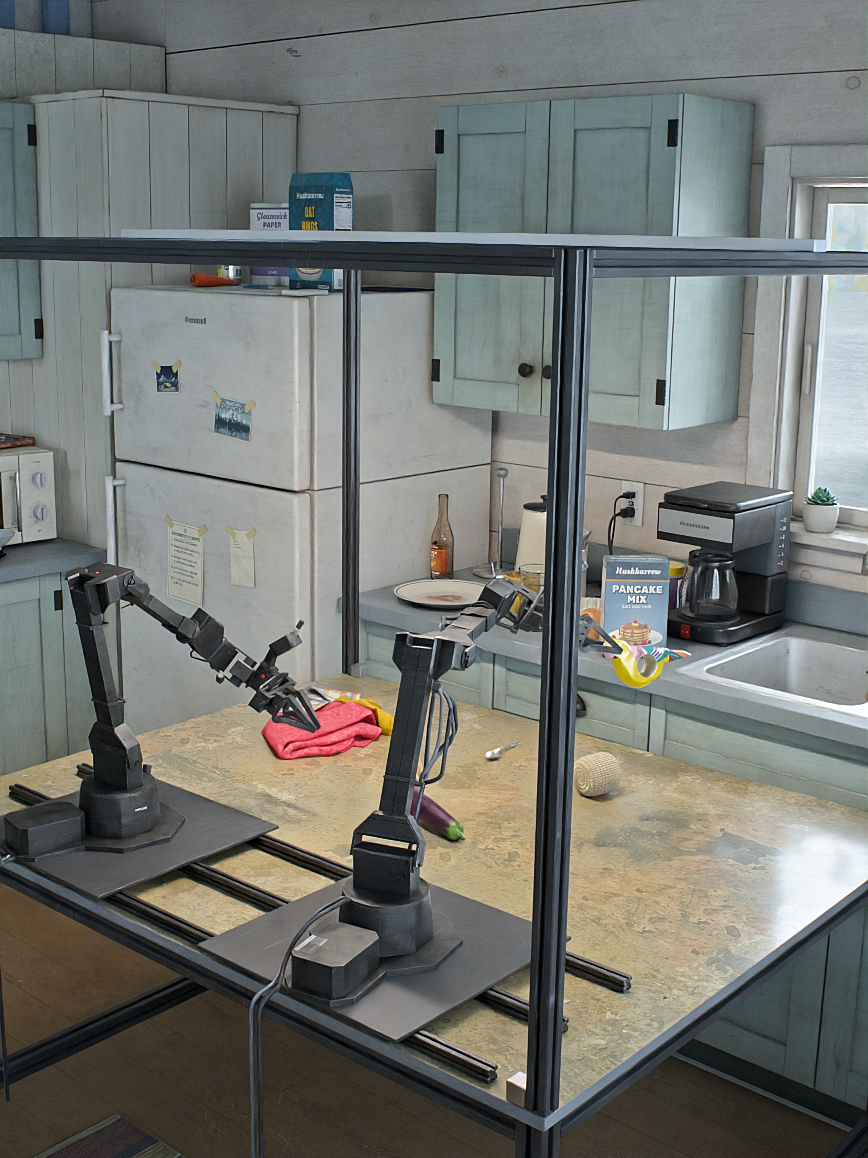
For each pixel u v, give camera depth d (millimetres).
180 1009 3472
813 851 2479
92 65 4565
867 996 2879
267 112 4307
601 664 3144
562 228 3414
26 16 4807
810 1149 2962
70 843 2367
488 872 2380
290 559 3583
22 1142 2939
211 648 2543
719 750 3026
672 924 2207
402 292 3731
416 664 2089
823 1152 2952
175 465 3831
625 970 2065
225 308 3598
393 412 3736
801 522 3541
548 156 3410
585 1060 1834
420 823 2575
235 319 3579
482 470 4036
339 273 3661
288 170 4404
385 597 3681
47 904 2354
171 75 4758
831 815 2637
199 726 3060
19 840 2321
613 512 3845
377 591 3741
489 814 2621
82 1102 3084
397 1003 1914
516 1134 1756
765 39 3336
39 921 3902
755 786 2774
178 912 2218
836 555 3412
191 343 3708
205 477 3773
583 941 2149
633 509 3781
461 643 2114
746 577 3408
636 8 3551
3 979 3591
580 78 3695
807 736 2871
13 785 2713
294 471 3524
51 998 3507
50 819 2355
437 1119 3053
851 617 3404
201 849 2384
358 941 1967
